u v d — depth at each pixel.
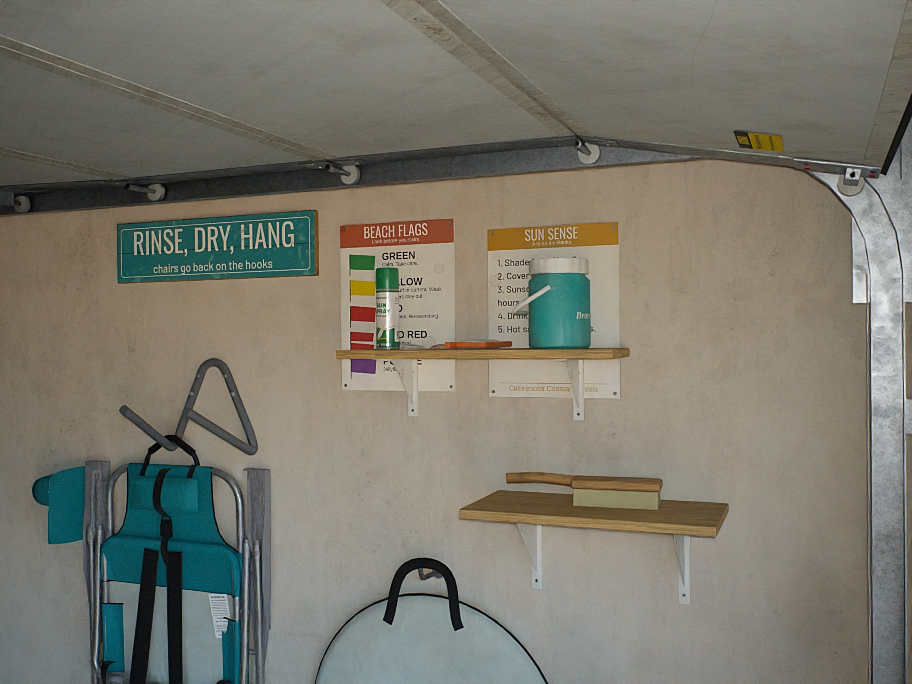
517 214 1.981
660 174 1.861
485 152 1.785
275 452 2.229
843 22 0.810
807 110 1.158
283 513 2.222
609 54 1.056
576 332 1.800
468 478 2.032
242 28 1.059
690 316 1.841
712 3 0.821
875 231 1.558
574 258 1.803
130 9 0.994
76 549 2.481
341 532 2.160
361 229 2.125
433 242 2.054
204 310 2.307
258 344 2.245
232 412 2.277
